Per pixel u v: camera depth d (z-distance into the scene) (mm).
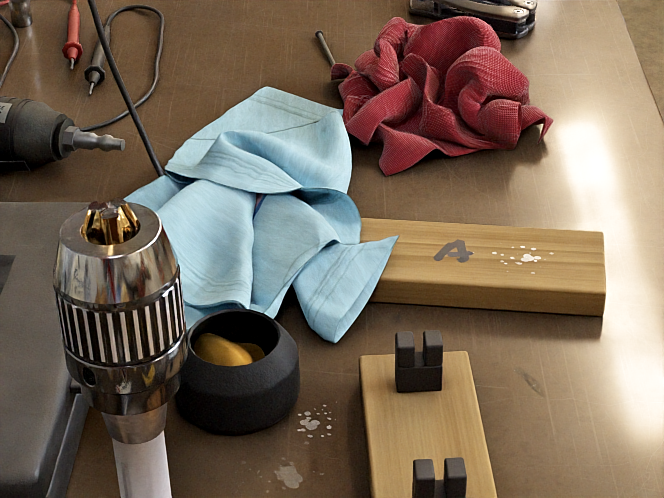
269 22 1149
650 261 861
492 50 977
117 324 562
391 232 859
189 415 740
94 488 708
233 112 1021
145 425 610
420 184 939
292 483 708
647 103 1025
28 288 762
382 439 706
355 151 977
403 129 993
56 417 681
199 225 870
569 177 943
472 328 810
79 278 556
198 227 869
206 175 905
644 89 1043
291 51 1105
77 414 723
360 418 748
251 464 720
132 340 569
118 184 947
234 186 893
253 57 1098
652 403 753
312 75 1071
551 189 931
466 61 967
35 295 756
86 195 936
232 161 909
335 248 831
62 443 693
